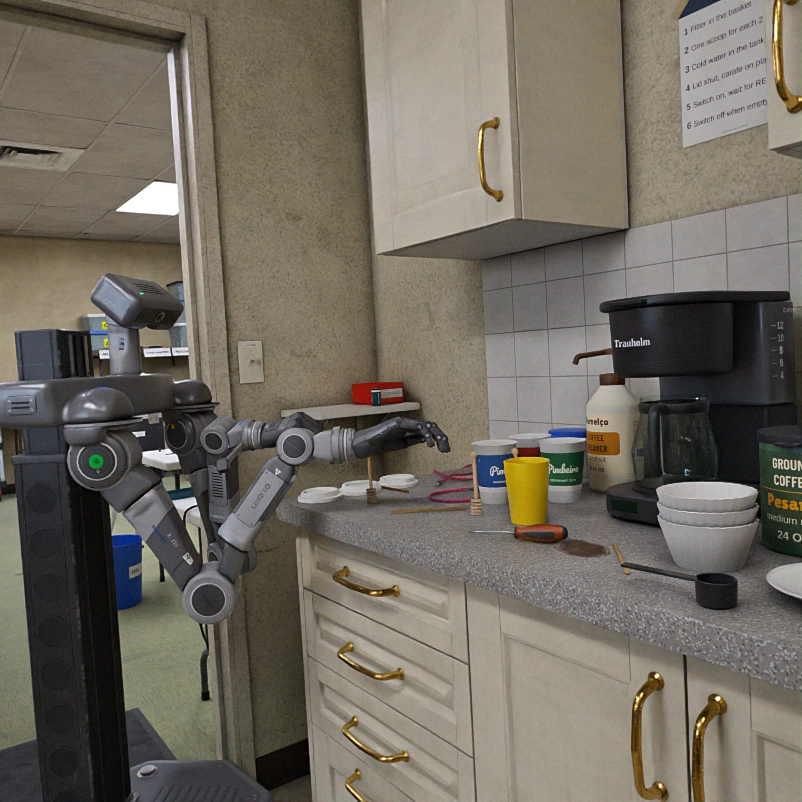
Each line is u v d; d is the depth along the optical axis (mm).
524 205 1274
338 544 1363
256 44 1979
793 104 862
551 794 957
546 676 950
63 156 4953
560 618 919
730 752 741
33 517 1402
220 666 1987
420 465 2086
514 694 1010
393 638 1234
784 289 1212
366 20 1576
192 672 2837
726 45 1266
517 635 985
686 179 1348
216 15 1912
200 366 1945
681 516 862
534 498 1140
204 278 1888
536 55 1287
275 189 2018
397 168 1536
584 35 1363
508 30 1249
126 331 1428
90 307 8012
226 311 1937
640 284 1438
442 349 1966
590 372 1555
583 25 1361
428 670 1162
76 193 5967
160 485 1251
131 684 2758
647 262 1421
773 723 702
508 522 1175
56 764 1427
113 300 1352
